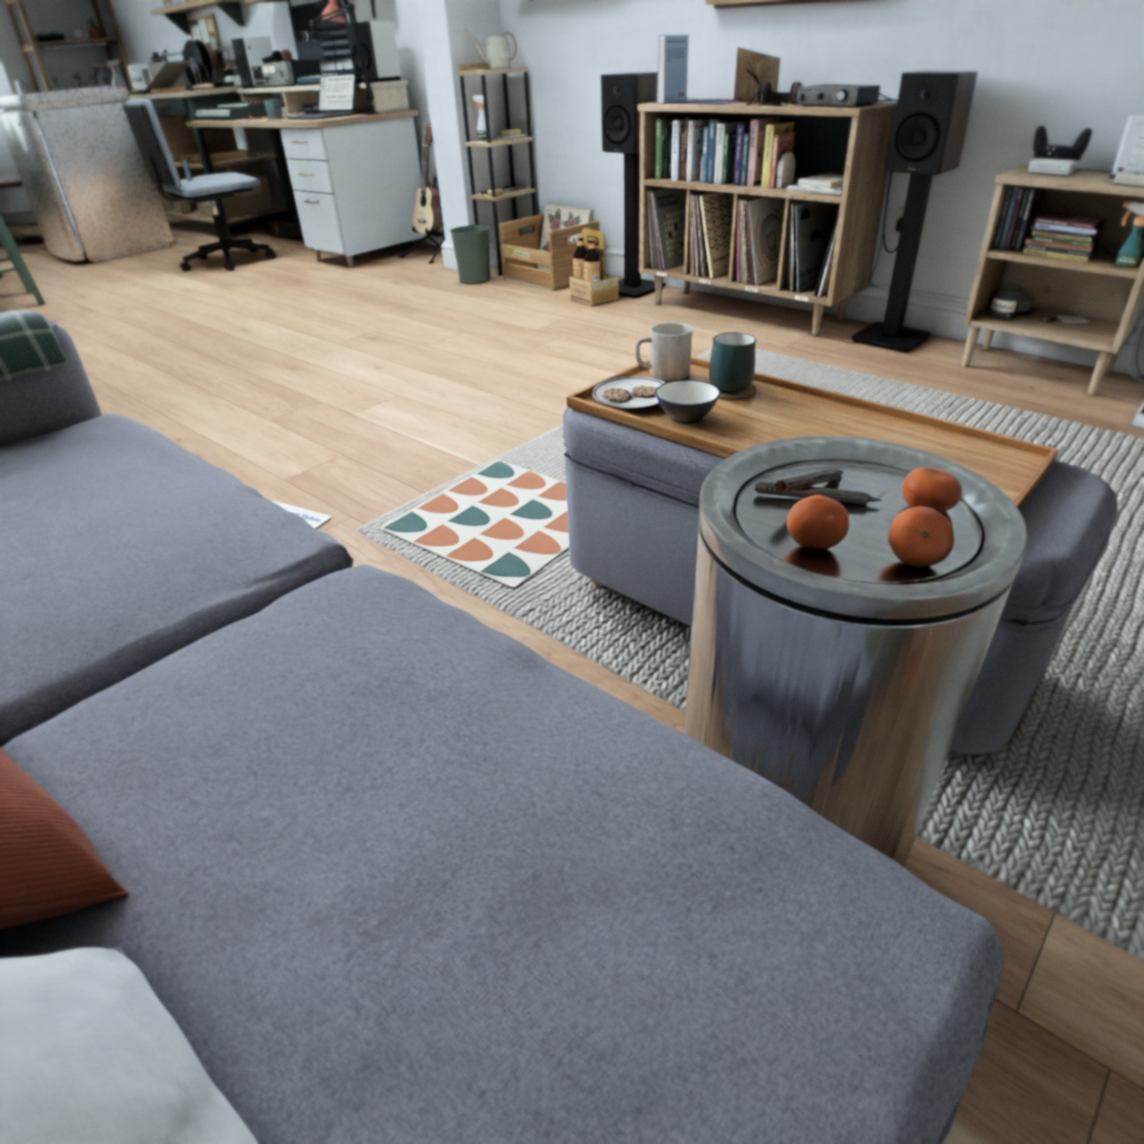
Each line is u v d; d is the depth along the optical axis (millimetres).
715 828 603
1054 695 1304
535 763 664
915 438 1223
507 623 1551
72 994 407
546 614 1561
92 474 1177
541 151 3735
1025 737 1233
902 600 598
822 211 2858
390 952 514
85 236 4621
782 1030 477
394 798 631
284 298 3728
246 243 4444
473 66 3477
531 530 1814
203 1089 396
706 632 757
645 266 3259
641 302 3384
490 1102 442
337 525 1899
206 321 3467
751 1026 478
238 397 2652
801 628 644
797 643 655
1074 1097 811
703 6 2890
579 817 615
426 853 582
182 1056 409
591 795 634
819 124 2809
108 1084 354
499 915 540
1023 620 987
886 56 2564
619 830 603
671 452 1254
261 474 2150
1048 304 2564
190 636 873
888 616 608
